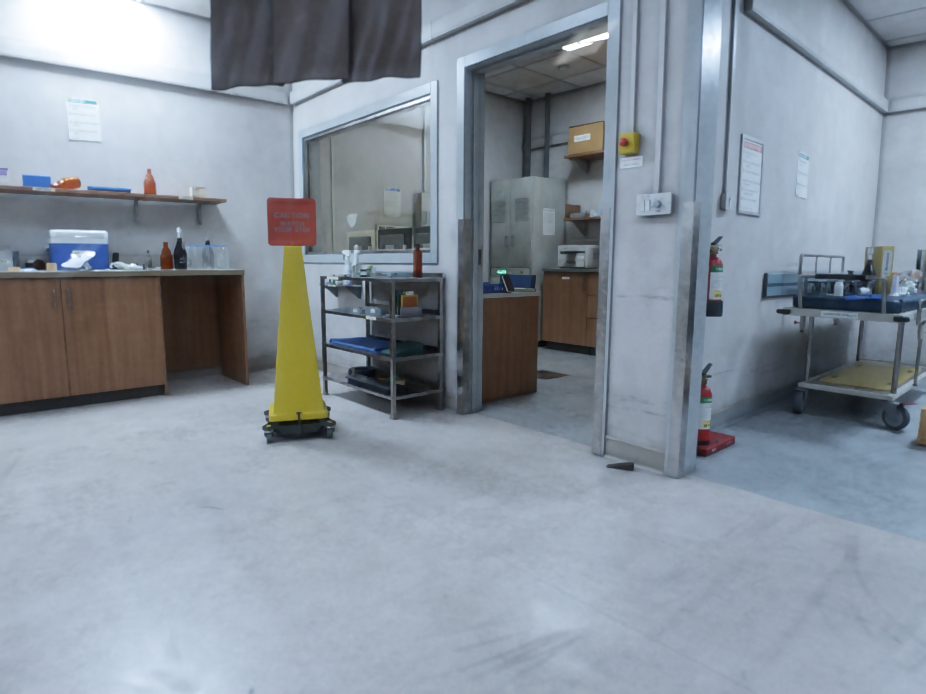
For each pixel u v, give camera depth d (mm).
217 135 4688
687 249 2452
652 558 1882
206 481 2517
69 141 4019
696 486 2497
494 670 1355
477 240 3575
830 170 4229
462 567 1825
